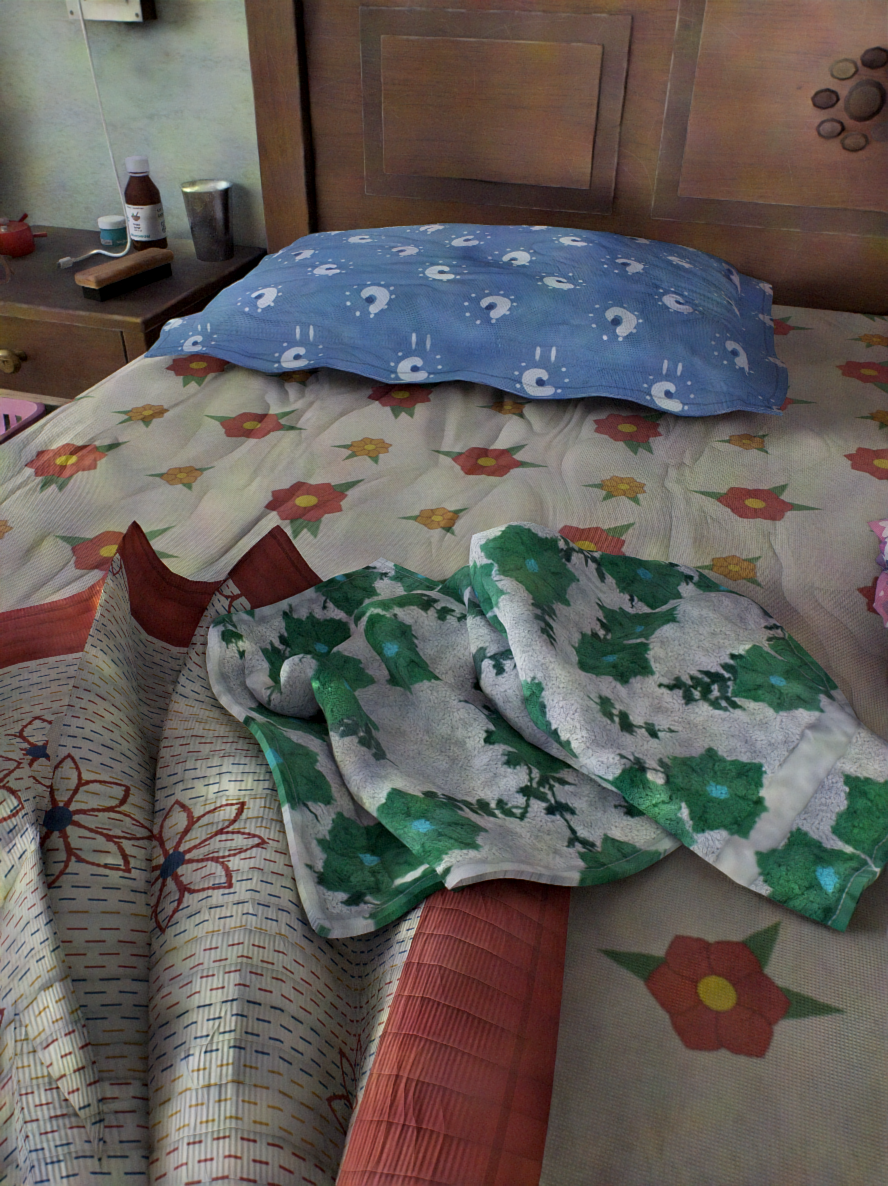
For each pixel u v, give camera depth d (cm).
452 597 58.5
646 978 39.4
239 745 44.8
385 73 117.8
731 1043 37.1
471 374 85.6
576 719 46.2
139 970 36.5
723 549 67.4
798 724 48.2
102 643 47.0
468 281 90.8
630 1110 34.9
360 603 60.0
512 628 49.6
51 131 144.2
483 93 115.6
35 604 61.2
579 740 45.8
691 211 116.3
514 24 111.0
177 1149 28.7
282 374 93.4
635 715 48.6
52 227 150.3
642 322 85.3
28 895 35.0
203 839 39.8
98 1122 29.3
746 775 45.9
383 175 125.4
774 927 41.5
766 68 105.4
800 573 64.9
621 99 111.9
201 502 72.5
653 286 90.8
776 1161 33.5
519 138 117.2
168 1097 30.6
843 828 44.4
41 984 32.5
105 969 35.6
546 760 48.5
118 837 40.4
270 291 92.8
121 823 41.0
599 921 41.6
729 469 78.2
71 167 146.5
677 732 48.3
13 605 61.1
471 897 37.8
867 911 42.2
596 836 44.2
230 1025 31.6
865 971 39.7
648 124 113.0
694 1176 33.1
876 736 48.5
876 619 60.5
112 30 132.8
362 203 129.0
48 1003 32.0
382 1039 31.7
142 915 38.6
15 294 122.0
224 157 138.1
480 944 35.5
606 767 45.2
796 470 78.3
